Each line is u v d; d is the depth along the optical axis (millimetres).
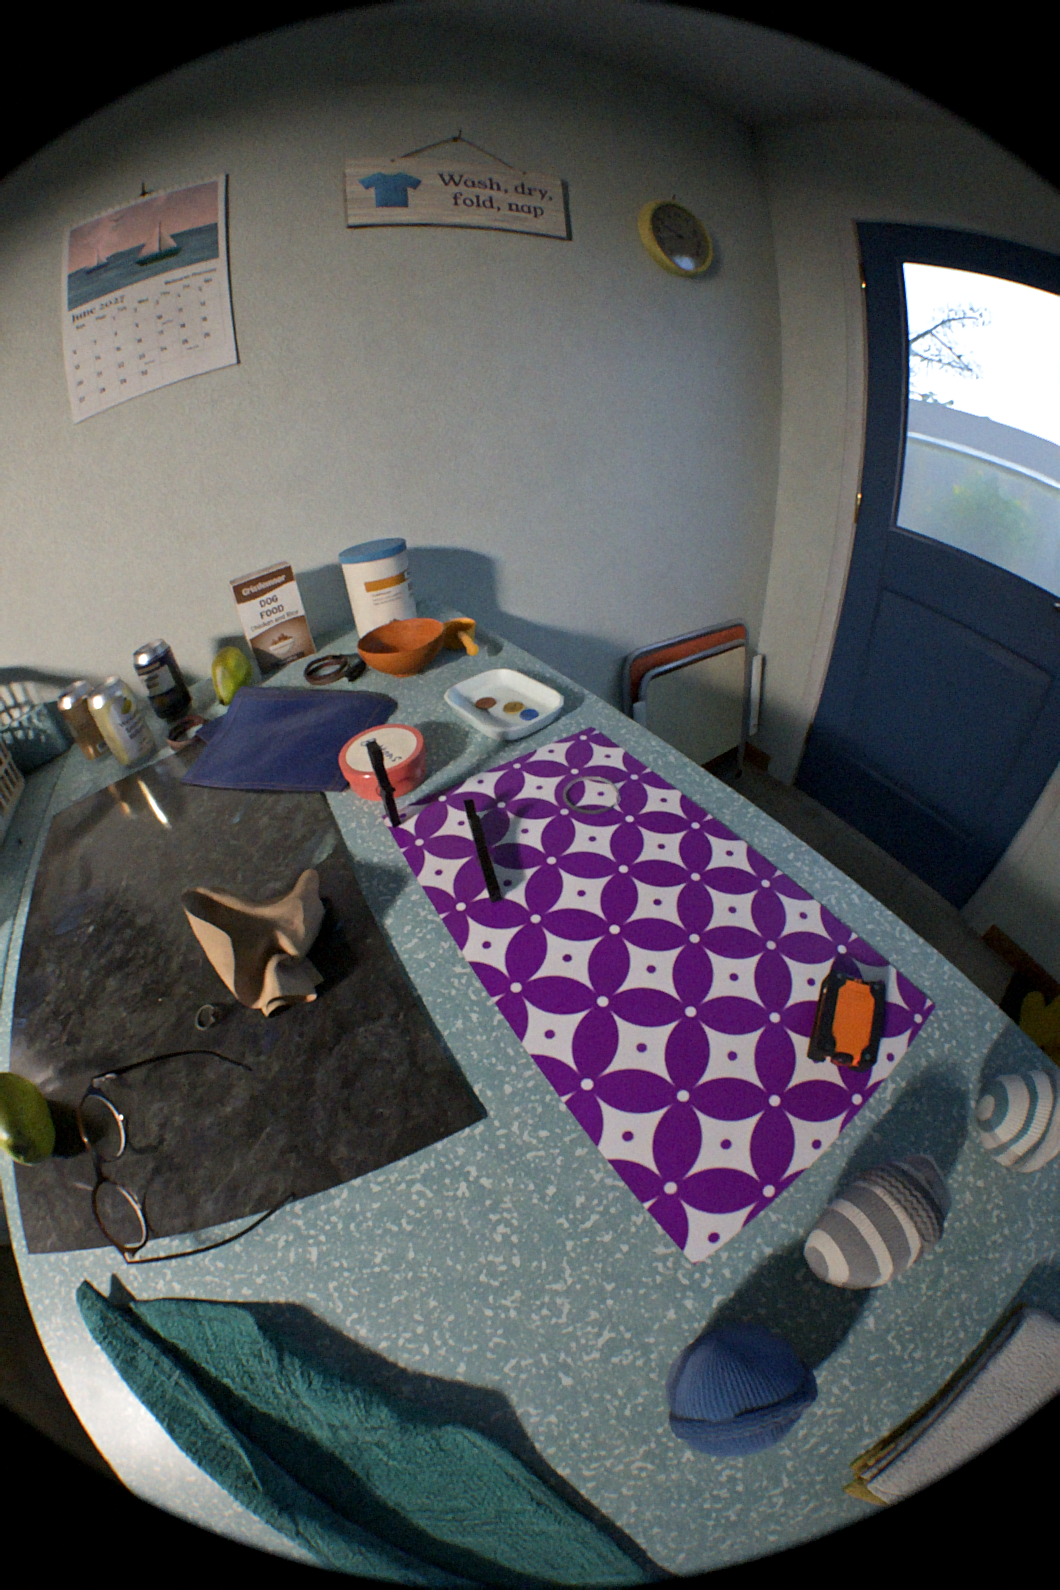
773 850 376
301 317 487
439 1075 262
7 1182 143
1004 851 1009
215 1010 285
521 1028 284
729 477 1116
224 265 351
